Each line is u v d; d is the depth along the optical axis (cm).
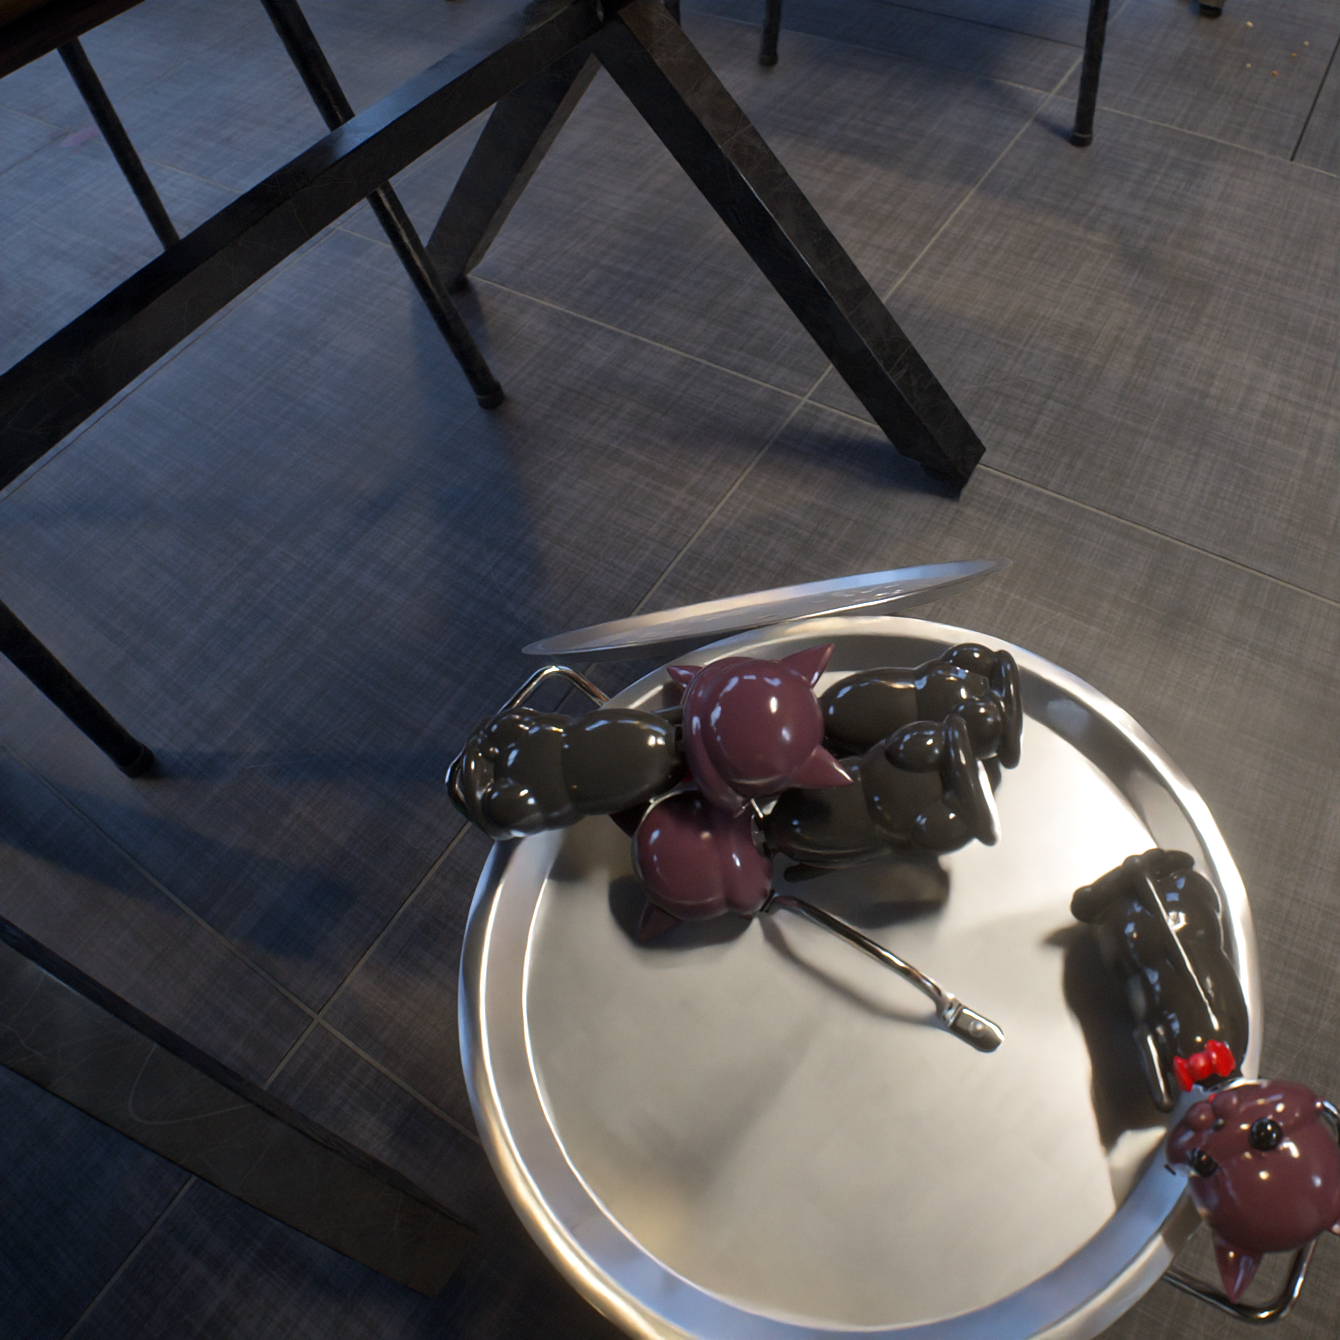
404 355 97.4
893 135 118.9
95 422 93.4
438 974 60.6
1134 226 106.7
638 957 40.4
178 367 97.9
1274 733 69.4
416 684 74.2
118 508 86.1
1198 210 108.4
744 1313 31.9
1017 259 103.4
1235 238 105.2
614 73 69.9
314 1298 48.9
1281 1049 56.0
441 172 117.9
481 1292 49.2
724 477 86.1
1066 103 123.1
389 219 76.8
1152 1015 34.5
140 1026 41.8
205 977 60.2
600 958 40.4
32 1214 51.3
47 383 42.7
